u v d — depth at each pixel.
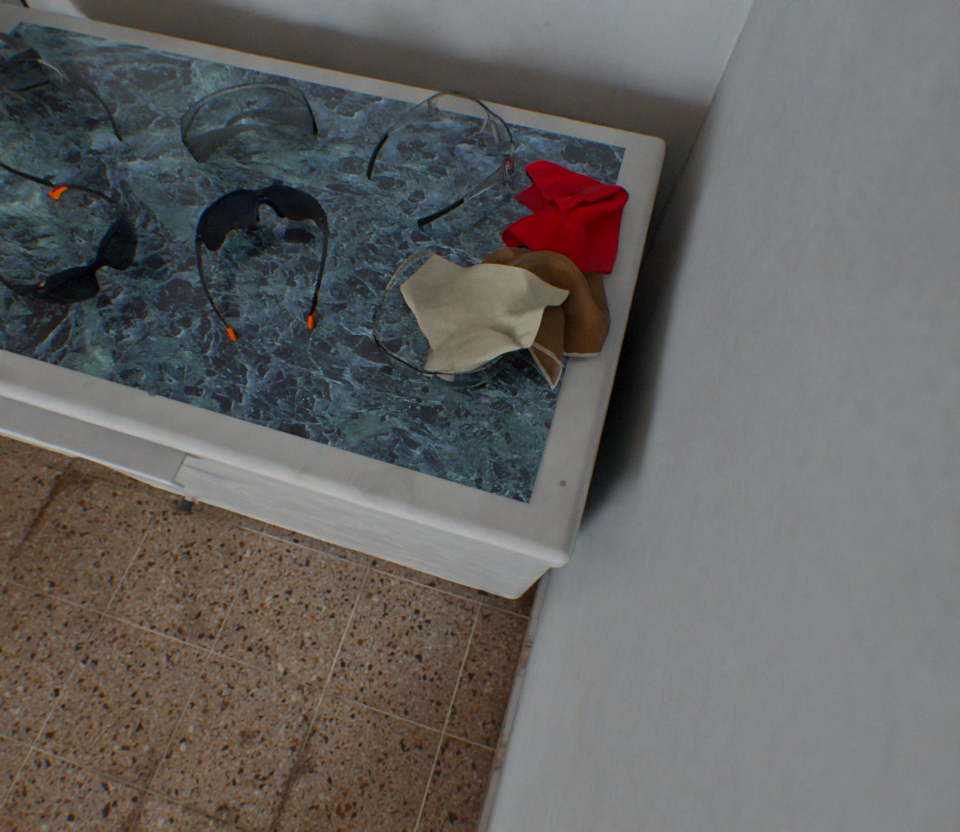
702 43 0.627
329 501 0.556
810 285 0.231
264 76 0.678
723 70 0.646
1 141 0.633
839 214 0.222
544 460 0.486
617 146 0.633
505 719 1.105
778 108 0.360
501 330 0.496
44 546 1.298
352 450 0.487
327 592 1.262
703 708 0.221
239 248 0.574
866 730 0.129
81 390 0.510
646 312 0.764
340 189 0.606
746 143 0.425
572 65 0.695
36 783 1.112
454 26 0.692
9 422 0.517
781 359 0.241
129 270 0.562
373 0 0.691
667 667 0.278
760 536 0.214
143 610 1.243
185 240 0.578
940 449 0.130
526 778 0.667
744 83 0.501
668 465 0.396
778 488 0.210
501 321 0.495
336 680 1.190
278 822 1.089
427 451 0.487
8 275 0.559
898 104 0.198
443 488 0.475
